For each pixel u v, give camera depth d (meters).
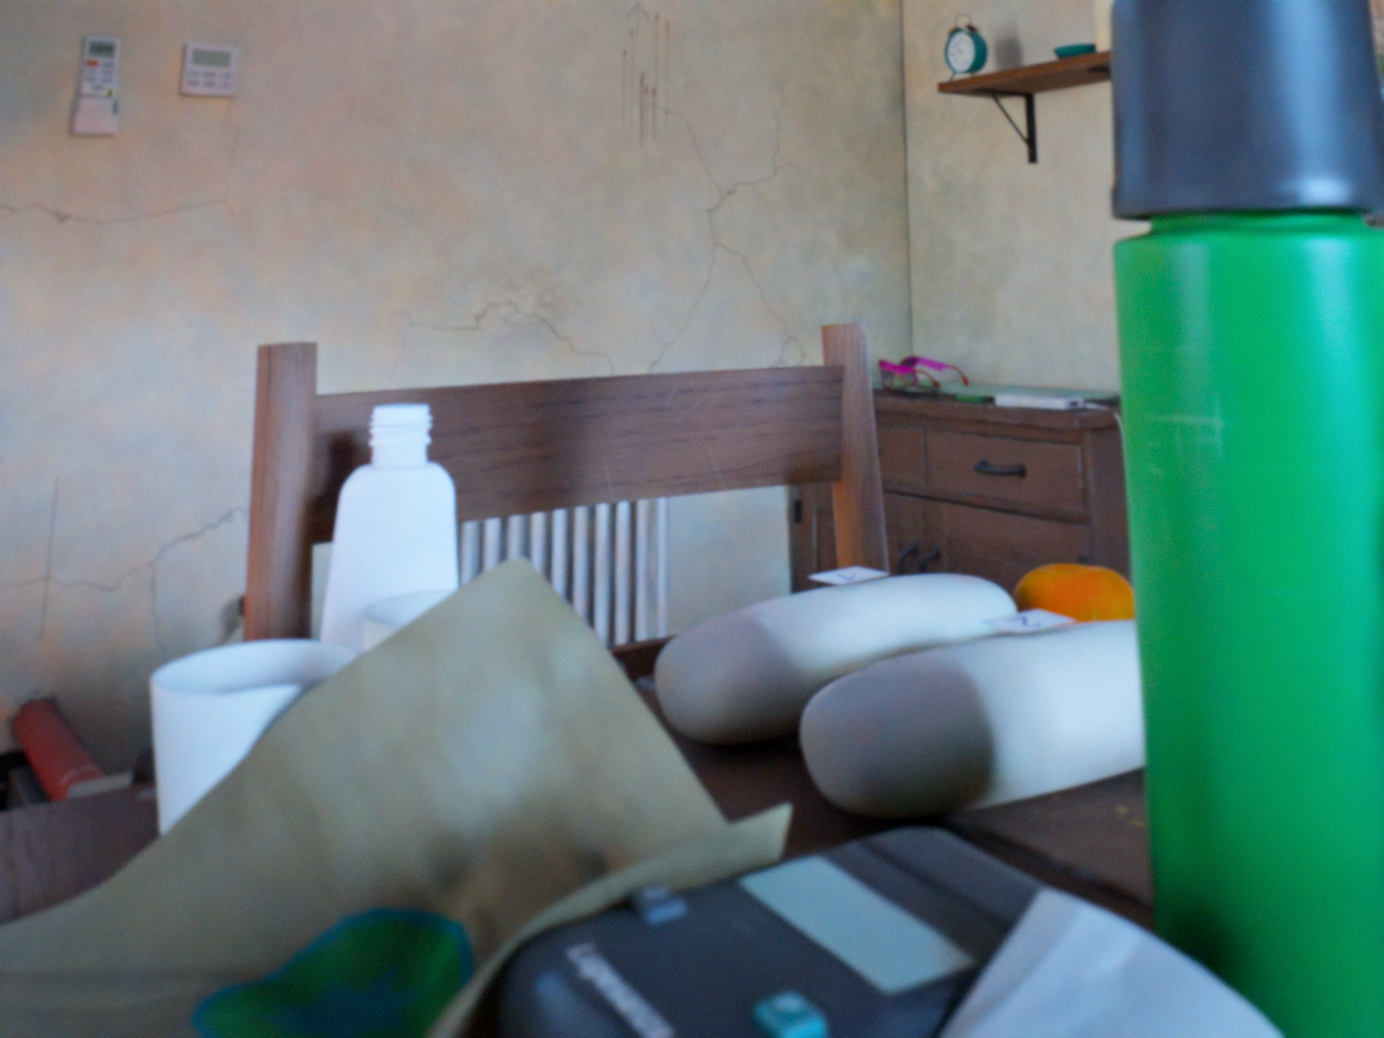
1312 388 0.315
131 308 2.293
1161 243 0.338
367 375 2.511
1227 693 0.310
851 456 0.769
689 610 2.825
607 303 2.837
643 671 0.673
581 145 2.866
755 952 0.270
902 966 0.263
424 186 2.642
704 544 2.874
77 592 2.172
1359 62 0.341
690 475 0.724
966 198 3.223
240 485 2.347
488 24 2.787
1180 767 0.317
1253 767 0.304
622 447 0.706
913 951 0.268
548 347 2.739
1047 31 3.074
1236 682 0.309
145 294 2.310
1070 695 0.469
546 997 0.261
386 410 0.551
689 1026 0.243
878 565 0.754
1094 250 2.889
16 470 2.152
